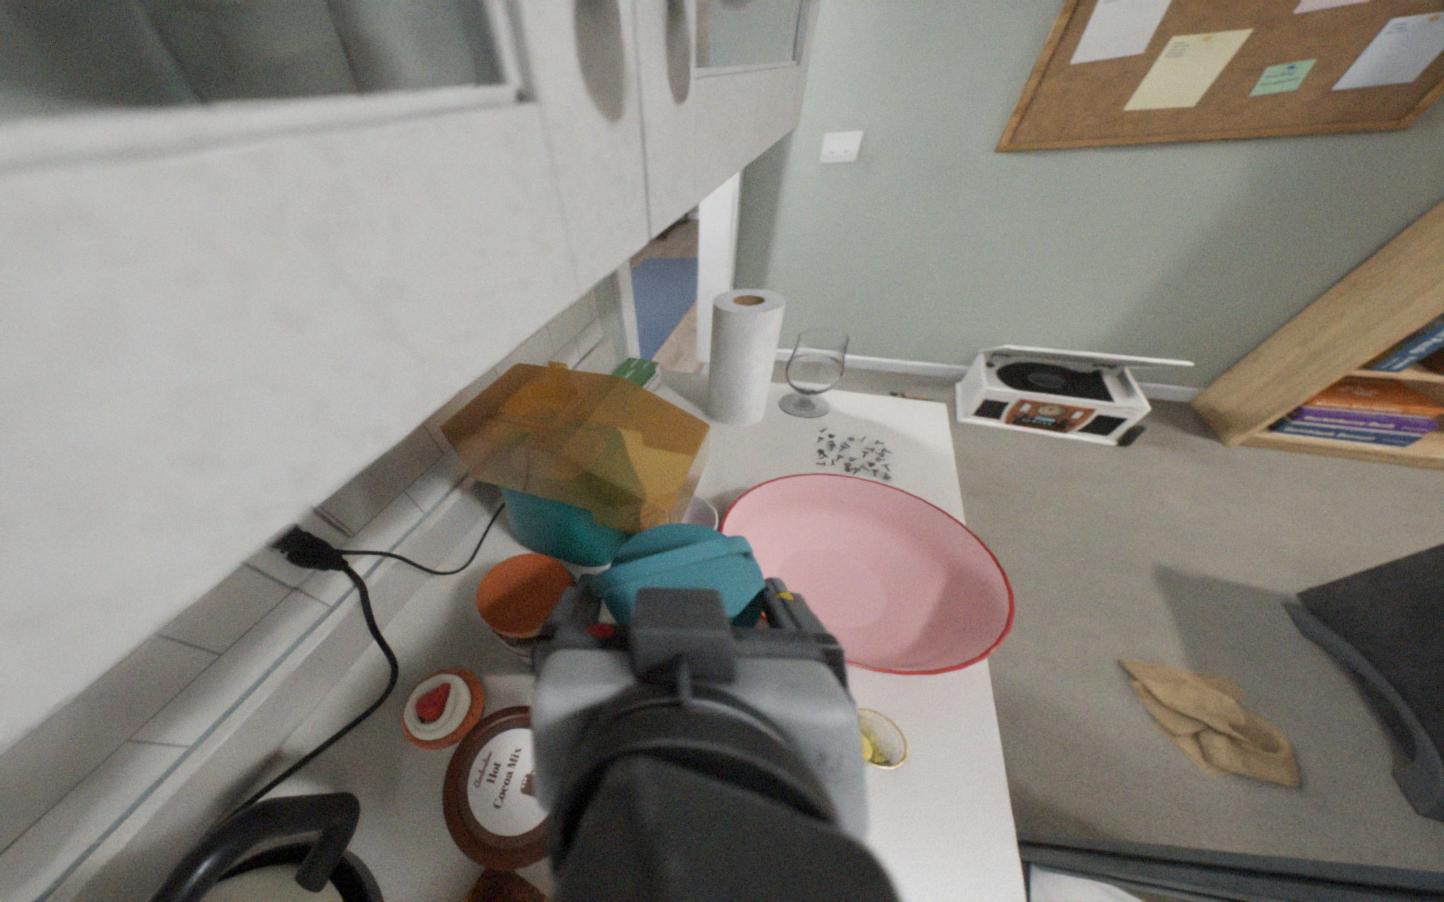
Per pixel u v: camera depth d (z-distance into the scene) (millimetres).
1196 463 1541
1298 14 1061
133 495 61
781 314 619
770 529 565
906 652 429
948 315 1894
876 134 1531
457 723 404
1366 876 376
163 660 357
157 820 359
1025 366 1815
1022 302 1752
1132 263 1535
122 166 53
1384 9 1016
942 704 416
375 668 502
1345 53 1076
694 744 106
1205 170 1311
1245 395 1565
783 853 84
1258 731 952
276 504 79
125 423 59
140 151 57
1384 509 1331
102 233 53
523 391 482
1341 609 1053
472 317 112
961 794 365
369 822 392
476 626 530
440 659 503
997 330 1866
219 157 61
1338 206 1268
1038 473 1581
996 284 1739
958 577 462
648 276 3637
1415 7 1001
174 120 59
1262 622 1124
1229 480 1471
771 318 609
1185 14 1118
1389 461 1447
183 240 59
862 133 1540
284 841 388
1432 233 1185
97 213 52
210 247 62
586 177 144
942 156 1510
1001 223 1588
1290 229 1337
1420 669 904
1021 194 1508
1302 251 1362
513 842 290
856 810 124
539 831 293
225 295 65
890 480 642
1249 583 1203
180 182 58
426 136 88
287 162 68
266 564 415
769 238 1931
